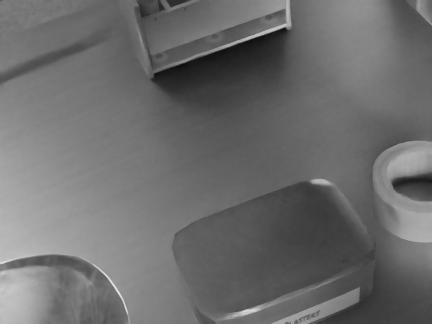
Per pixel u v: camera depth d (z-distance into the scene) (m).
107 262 0.498
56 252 0.507
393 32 0.601
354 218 0.455
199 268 0.445
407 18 0.609
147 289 0.483
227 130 0.557
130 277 0.490
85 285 0.449
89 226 0.517
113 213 0.522
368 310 0.459
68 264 0.455
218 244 0.454
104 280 0.445
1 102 0.597
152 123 0.568
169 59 0.597
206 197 0.522
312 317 0.451
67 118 0.580
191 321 0.467
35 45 0.634
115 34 0.632
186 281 0.443
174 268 0.491
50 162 0.555
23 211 0.531
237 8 0.582
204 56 0.606
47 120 0.581
